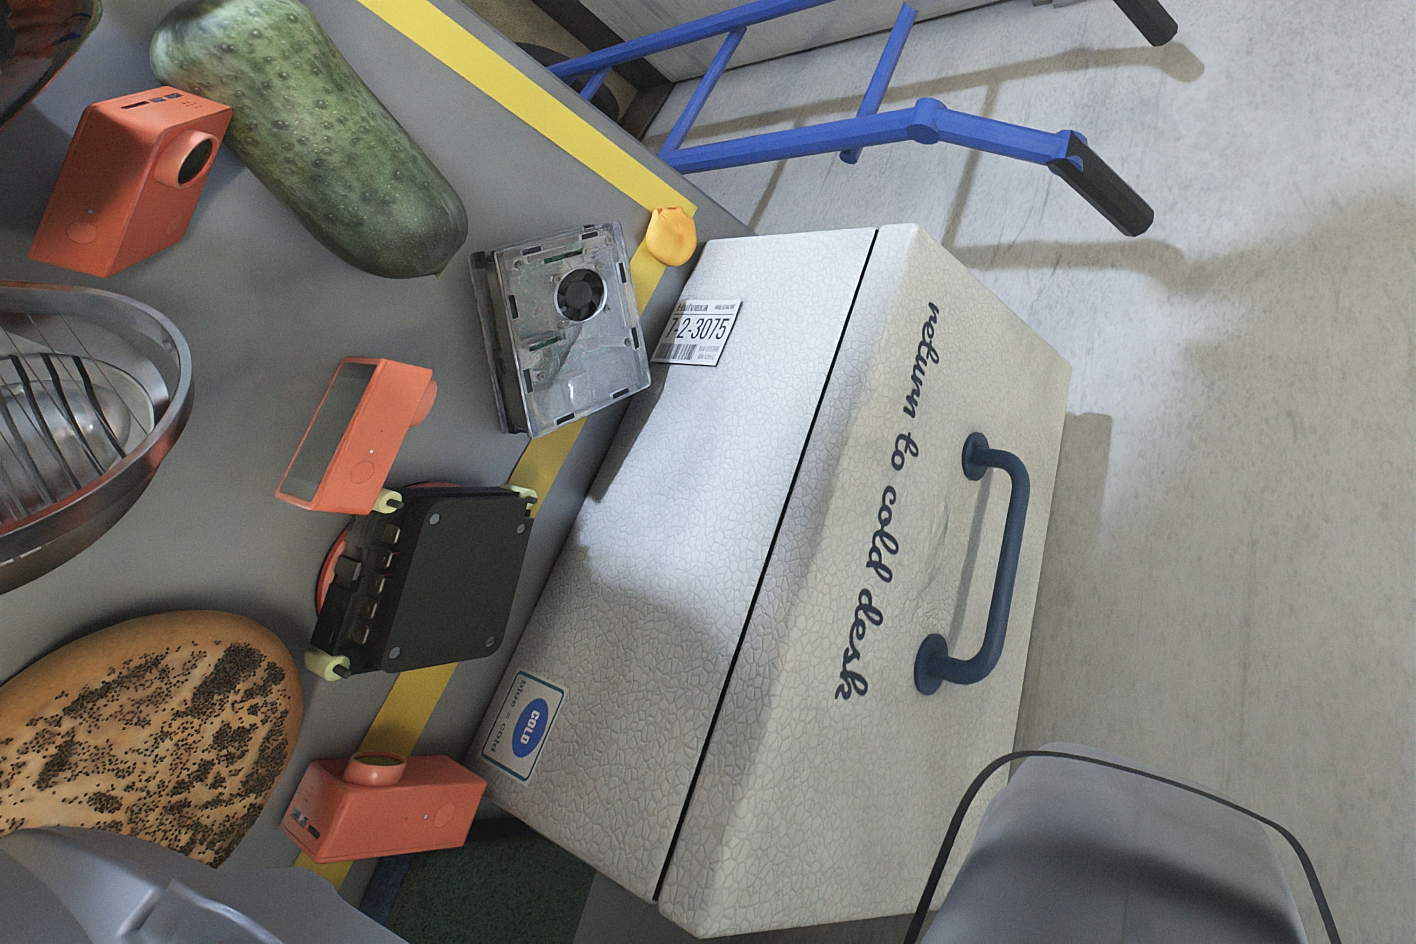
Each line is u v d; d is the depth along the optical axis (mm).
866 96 675
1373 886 394
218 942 66
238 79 301
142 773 255
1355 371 549
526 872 361
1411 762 415
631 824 309
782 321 438
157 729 260
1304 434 540
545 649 384
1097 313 683
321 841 299
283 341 339
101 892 73
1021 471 422
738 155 687
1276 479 531
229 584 315
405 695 357
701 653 339
